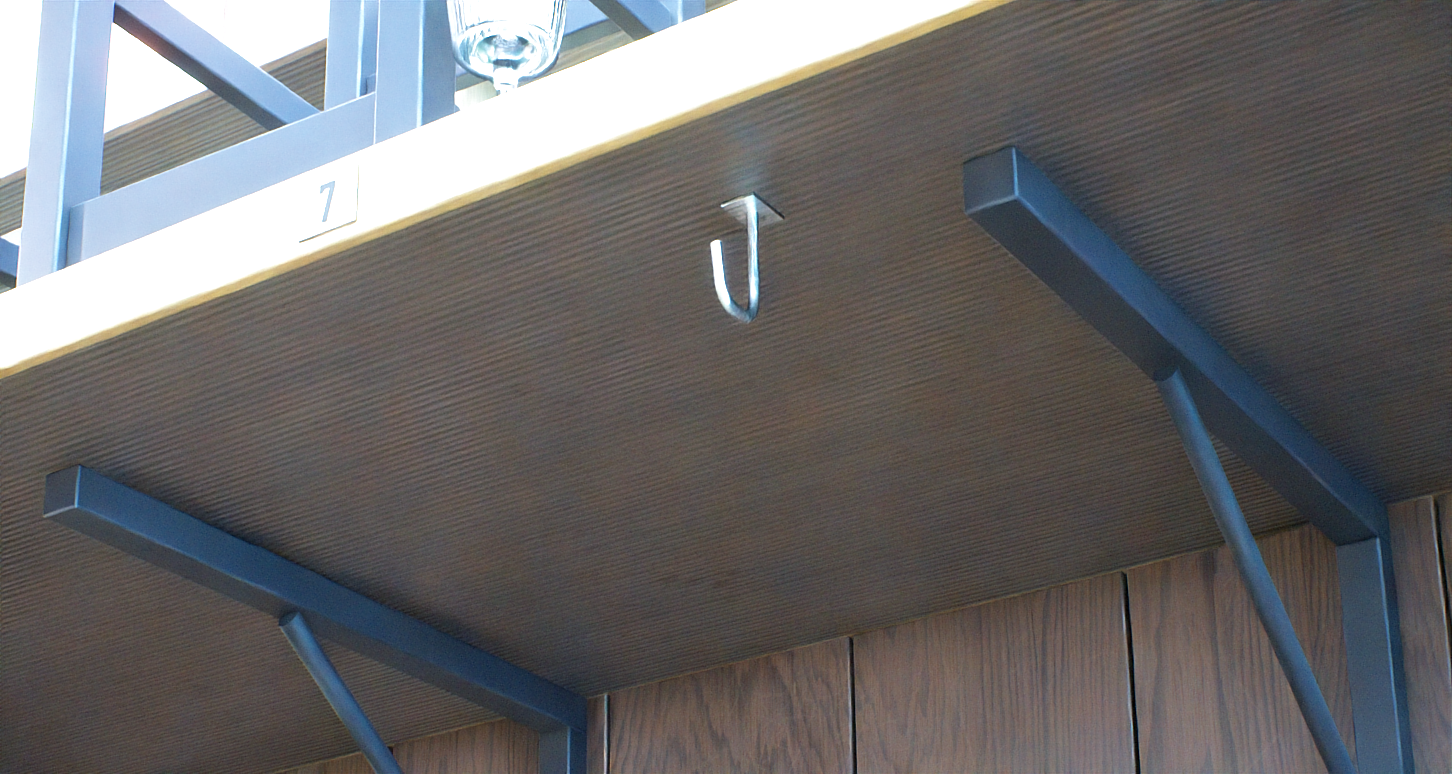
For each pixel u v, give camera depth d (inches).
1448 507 64.08
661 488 63.37
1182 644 67.17
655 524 65.48
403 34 56.37
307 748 82.13
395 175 51.05
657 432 60.34
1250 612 66.33
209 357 56.39
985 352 56.71
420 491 63.33
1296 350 56.84
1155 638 67.66
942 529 66.06
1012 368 57.47
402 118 55.64
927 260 52.77
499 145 49.63
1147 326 53.19
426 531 65.70
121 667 74.83
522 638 73.07
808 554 67.51
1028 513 65.17
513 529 65.66
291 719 79.43
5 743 81.22
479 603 70.47
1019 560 68.11
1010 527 66.00
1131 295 52.33
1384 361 57.41
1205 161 49.28
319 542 66.27
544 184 49.73
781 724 73.61
